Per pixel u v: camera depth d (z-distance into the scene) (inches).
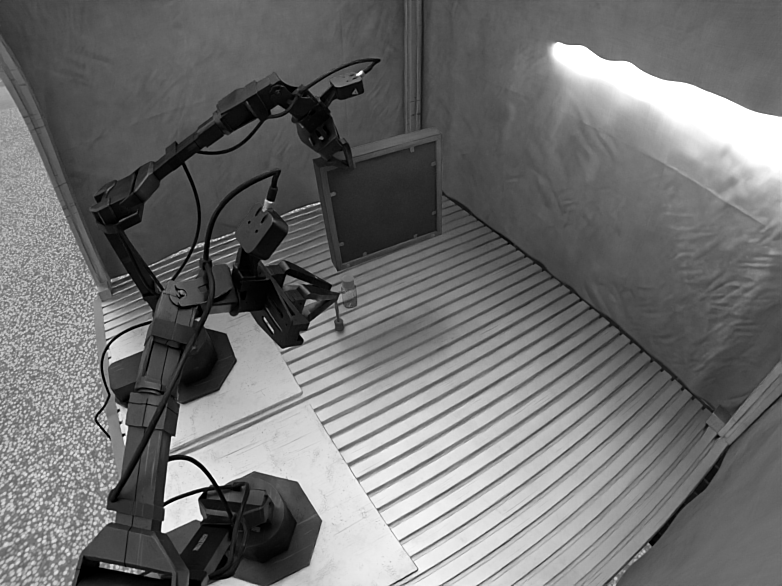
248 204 52.51
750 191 24.41
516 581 24.52
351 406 35.21
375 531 27.27
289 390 35.85
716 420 30.84
